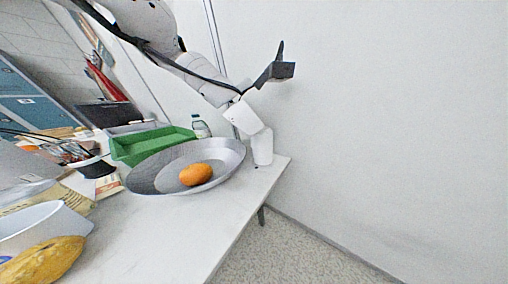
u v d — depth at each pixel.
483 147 0.168
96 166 0.313
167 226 0.188
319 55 0.213
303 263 0.530
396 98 0.189
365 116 0.225
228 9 0.256
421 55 0.155
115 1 0.113
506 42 0.123
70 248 0.137
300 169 0.412
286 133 0.357
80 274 0.139
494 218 0.203
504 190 0.180
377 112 0.212
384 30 0.161
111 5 0.114
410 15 0.144
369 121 0.226
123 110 0.909
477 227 0.223
